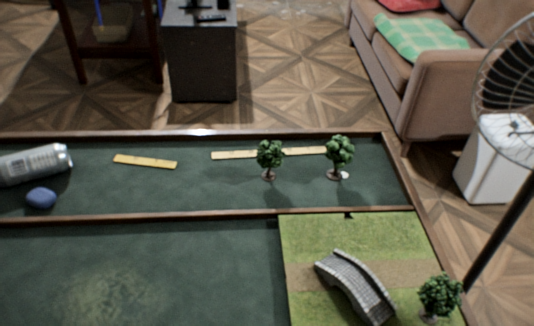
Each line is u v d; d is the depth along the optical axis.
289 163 1.017
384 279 0.763
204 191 0.938
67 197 0.913
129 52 2.517
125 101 2.512
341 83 2.749
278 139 1.084
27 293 0.743
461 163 1.999
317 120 2.439
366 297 0.707
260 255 0.816
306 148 1.056
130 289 0.755
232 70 2.351
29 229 0.846
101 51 2.502
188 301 0.741
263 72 2.823
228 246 0.829
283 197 0.932
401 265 0.786
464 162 1.973
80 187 0.936
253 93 2.629
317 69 2.874
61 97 2.520
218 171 0.988
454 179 2.101
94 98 2.523
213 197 0.926
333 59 2.984
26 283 0.758
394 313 0.713
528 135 1.740
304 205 0.917
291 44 3.135
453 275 0.773
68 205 0.896
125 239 0.835
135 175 0.969
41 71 2.729
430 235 0.840
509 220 1.040
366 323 0.700
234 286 0.765
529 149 1.727
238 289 0.761
